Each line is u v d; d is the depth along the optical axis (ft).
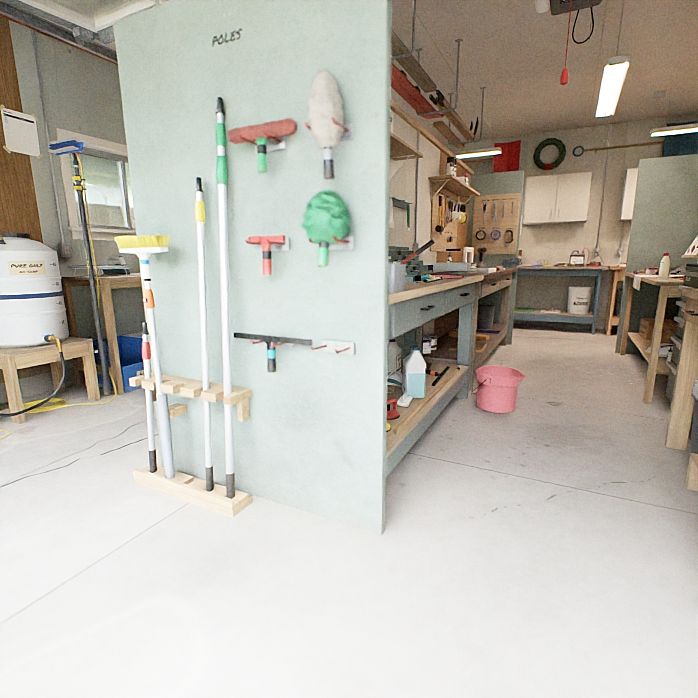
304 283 4.982
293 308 5.122
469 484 6.330
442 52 11.842
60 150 8.942
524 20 10.269
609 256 19.231
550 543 5.013
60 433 8.288
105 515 5.618
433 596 4.239
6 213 9.778
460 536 5.149
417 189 10.617
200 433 6.331
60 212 10.742
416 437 6.686
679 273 11.826
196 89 5.163
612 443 7.691
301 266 4.956
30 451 7.515
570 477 6.513
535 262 20.673
